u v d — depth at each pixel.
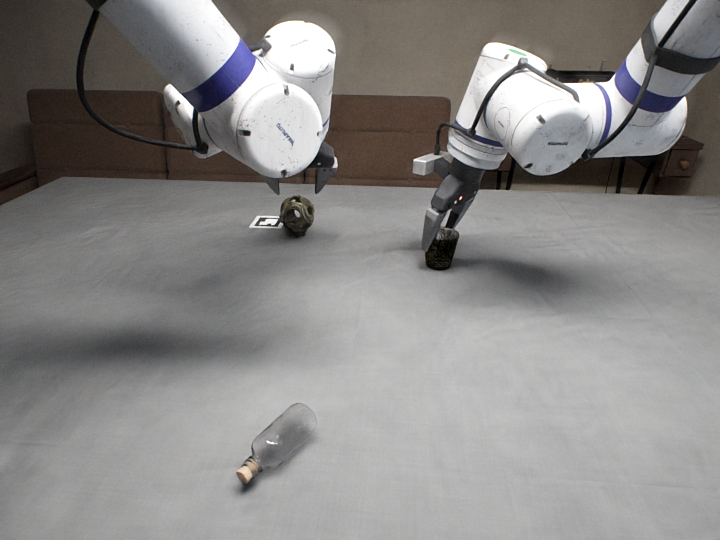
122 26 0.435
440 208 0.808
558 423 0.571
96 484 0.493
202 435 0.551
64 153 2.171
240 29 2.356
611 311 0.792
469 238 1.053
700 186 2.154
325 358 0.678
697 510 0.471
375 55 2.358
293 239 1.042
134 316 0.770
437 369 0.658
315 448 0.536
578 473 0.509
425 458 0.525
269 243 1.022
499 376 0.646
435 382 0.634
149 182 1.394
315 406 0.594
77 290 0.841
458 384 0.631
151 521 0.457
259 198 1.277
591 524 0.457
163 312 0.781
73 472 0.505
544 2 2.192
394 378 0.641
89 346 0.699
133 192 1.313
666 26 0.533
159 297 0.822
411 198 1.285
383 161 2.063
